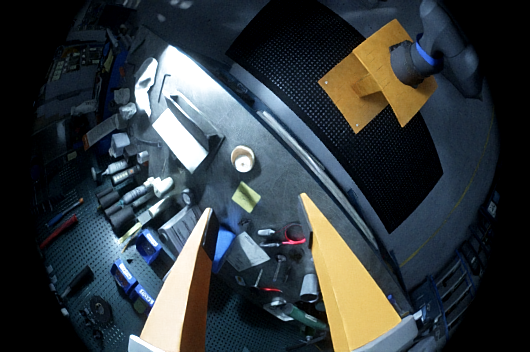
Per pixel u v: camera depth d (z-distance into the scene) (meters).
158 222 0.714
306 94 1.136
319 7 0.818
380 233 1.290
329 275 0.057
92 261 0.282
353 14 0.751
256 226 0.534
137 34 0.423
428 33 0.099
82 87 0.454
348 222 0.434
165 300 0.051
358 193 1.256
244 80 1.241
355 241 0.446
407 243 1.206
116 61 0.444
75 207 0.310
